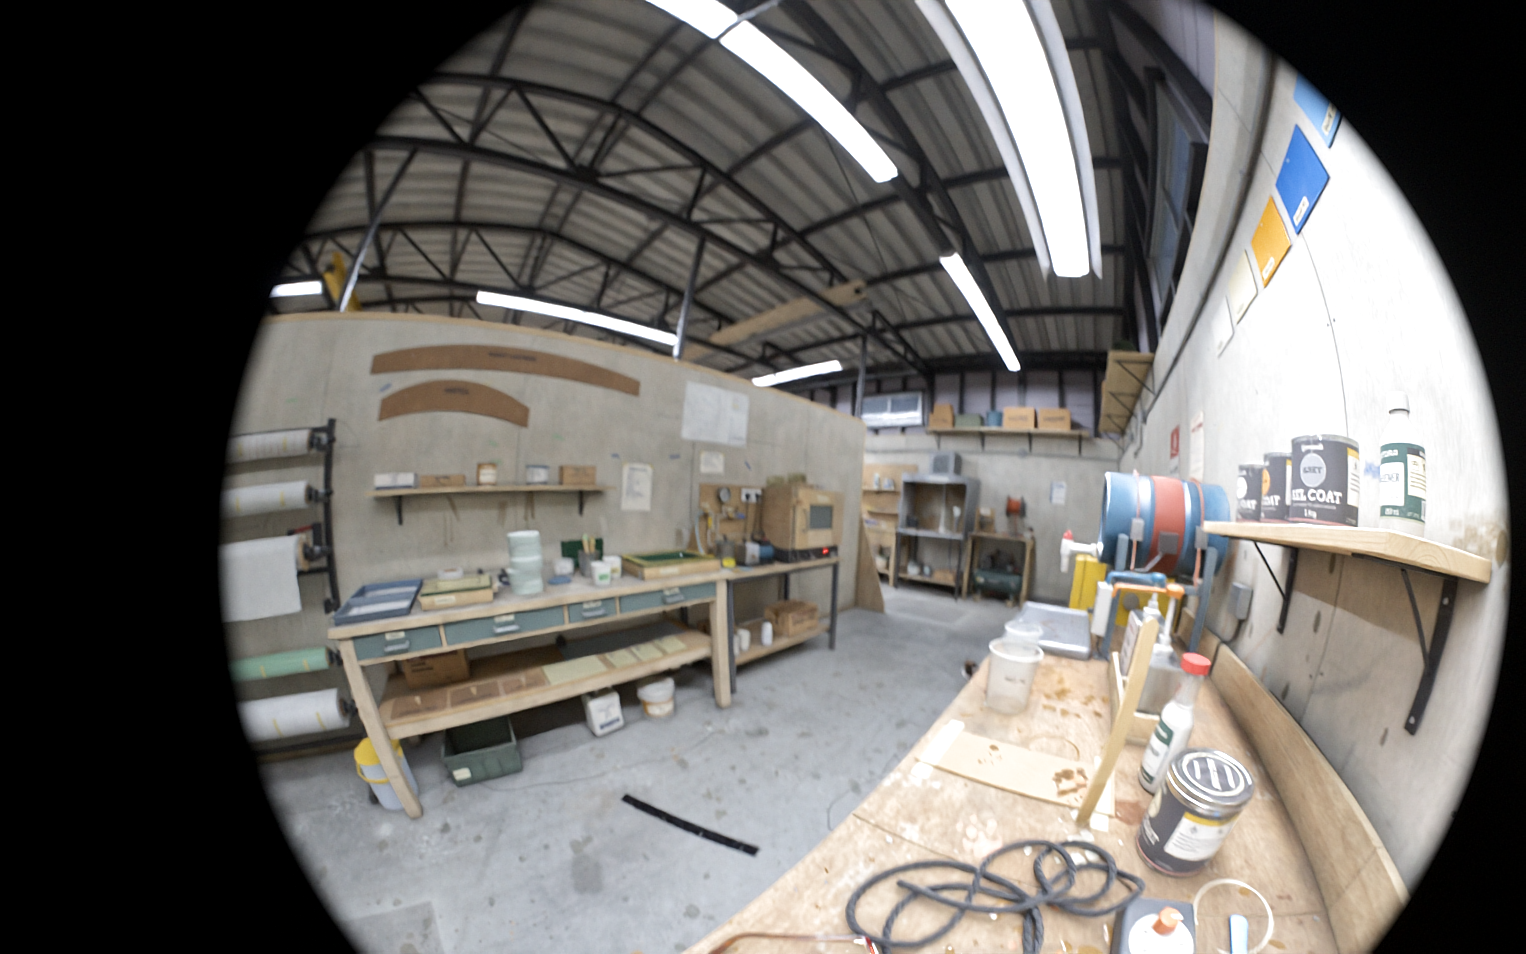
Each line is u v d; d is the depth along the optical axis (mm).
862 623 3896
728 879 920
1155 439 1941
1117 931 173
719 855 1019
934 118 1463
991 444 5223
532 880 616
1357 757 145
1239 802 193
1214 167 359
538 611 1132
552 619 1187
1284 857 161
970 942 209
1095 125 1104
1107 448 4318
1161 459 1773
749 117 1454
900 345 4765
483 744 1090
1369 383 165
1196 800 225
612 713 1601
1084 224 809
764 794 1393
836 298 3291
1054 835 333
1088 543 4587
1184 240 856
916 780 455
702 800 1286
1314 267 201
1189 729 345
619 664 1553
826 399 6905
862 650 3169
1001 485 5204
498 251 2071
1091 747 504
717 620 1961
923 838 349
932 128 1568
